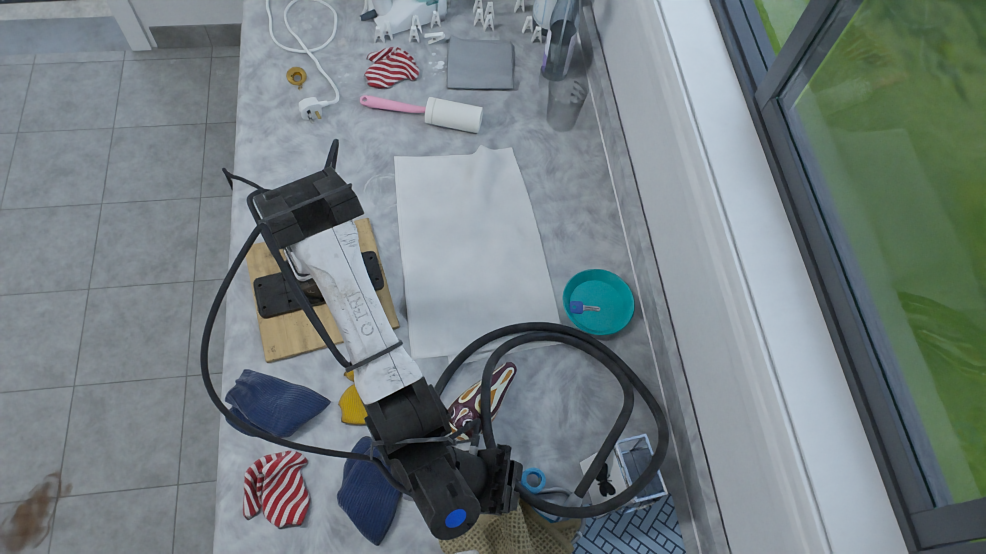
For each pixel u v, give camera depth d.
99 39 2.499
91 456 1.854
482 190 1.224
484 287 1.144
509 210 1.228
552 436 1.053
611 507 0.918
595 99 1.347
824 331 0.809
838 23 0.805
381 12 1.389
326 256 0.691
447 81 1.343
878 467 0.740
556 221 1.227
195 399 1.942
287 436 1.010
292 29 1.389
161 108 2.386
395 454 0.747
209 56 2.504
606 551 0.982
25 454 1.845
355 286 0.701
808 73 0.878
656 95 1.040
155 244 2.150
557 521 0.989
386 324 0.715
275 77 1.331
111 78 2.429
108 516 1.791
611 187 1.268
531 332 1.126
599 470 0.947
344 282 0.697
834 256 0.803
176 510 1.808
